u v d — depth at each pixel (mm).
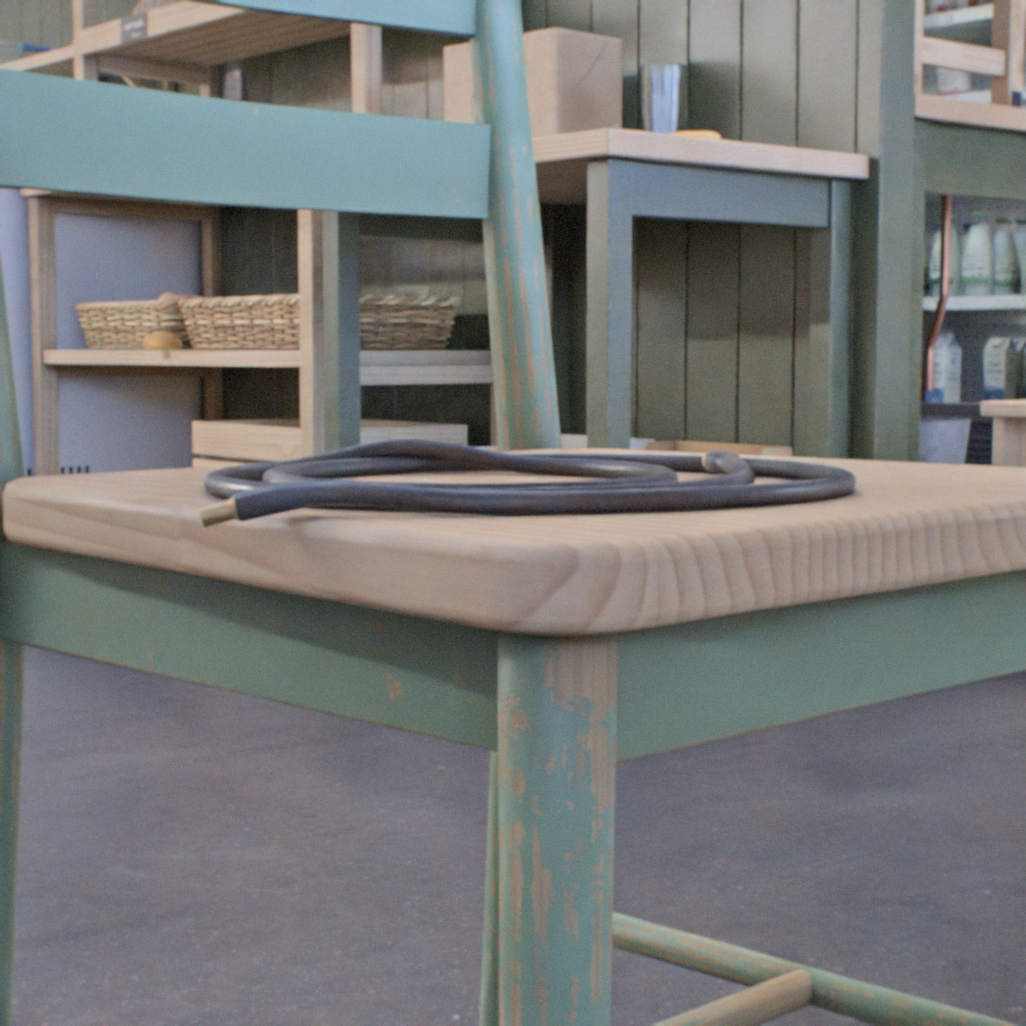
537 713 518
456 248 3585
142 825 1947
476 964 1508
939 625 659
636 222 3227
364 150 954
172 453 4286
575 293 3357
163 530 643
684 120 3121
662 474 666
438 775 2176
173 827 1939
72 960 1517
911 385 2925
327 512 596
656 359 3206
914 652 649
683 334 3152
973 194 3014
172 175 879
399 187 969
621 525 551
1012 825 1949
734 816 1986
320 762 2244
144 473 787
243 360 3364
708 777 2167
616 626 505
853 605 621
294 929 1598
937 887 1724
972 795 2080
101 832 1918
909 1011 858
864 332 2851
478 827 1939
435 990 1447
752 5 2989
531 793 520
